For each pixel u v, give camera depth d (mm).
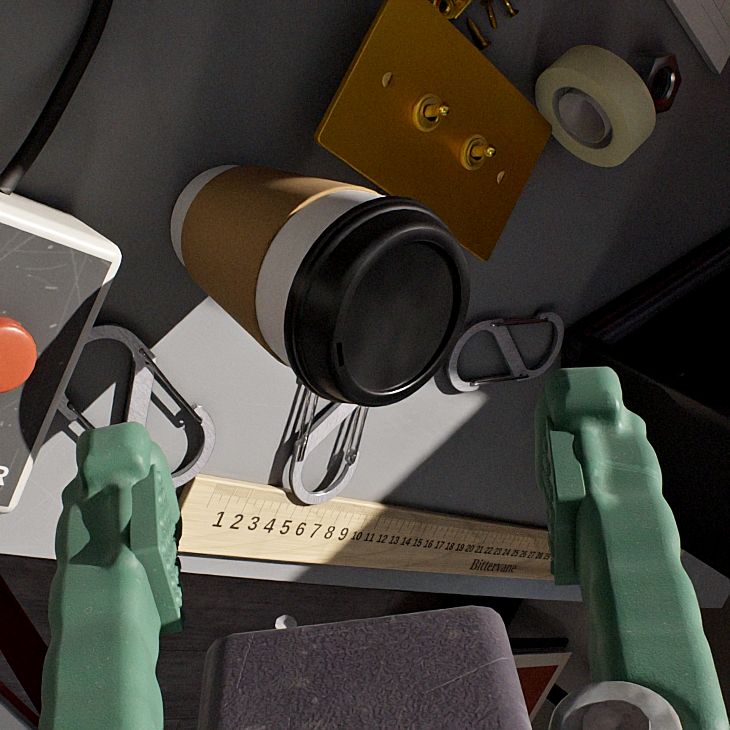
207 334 363
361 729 82
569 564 173
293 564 453
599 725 118
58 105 276
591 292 520
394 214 261
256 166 319
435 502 507
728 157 558
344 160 340
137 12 290
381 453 460
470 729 81
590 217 490
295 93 342
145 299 339
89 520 178
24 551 349
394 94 344
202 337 362
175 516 200
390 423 455
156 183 322
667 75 462
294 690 87
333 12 337
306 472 432
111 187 311
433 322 284
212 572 420
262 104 335
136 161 313
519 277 472
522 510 569
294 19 328
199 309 356
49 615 157
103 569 164
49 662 144
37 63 277
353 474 453
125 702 135
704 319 553
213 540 405
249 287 277
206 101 320
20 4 266
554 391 189
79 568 165
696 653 130
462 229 396
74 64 277
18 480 283
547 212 465
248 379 386
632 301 533
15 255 253
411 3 333
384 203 263
